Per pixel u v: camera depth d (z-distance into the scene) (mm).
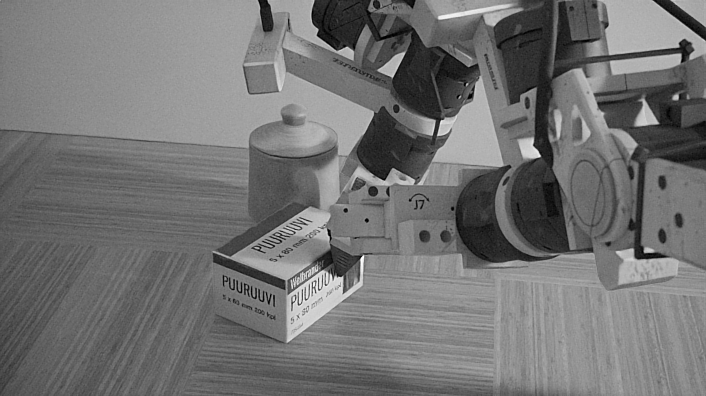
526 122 633
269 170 1034
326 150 1035
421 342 921
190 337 921
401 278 1008
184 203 1124
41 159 1203
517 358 905
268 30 872
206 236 1067
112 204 1119
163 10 1179
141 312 952
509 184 666
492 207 673
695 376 891
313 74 866
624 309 972
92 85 1228
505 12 675
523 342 925
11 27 1209
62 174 1174
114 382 868
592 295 990
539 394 865
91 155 1215
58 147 1230
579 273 1022
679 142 538
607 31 1131
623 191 527
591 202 546
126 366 886
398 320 949
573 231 603
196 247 1049
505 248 679
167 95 1222
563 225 612
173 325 936
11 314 947
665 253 511
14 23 1207
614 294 993
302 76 867
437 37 669
